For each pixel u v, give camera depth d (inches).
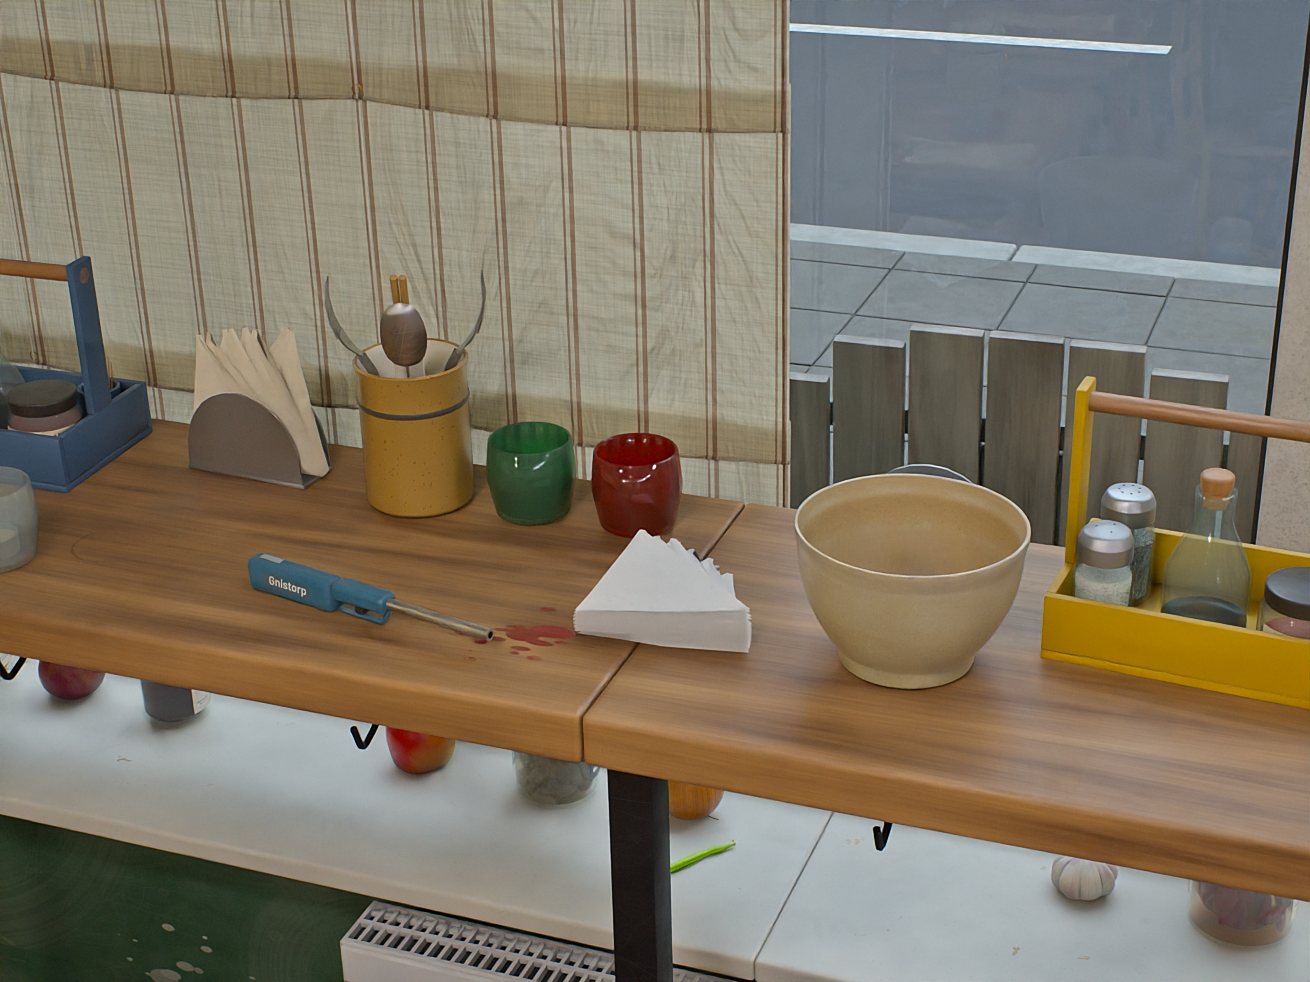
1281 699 55.54
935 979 70.51
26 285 77.72
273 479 69.71
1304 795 51.73
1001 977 70.52
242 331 68.91
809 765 53.89
